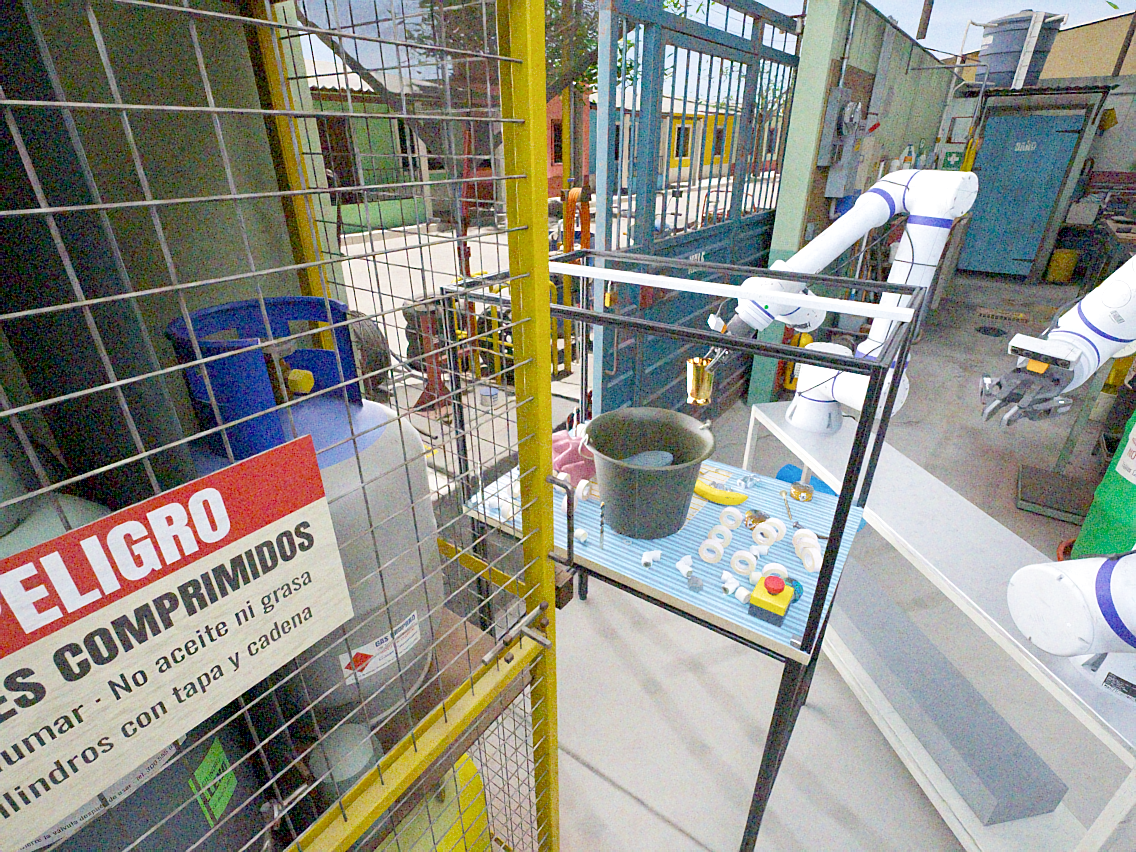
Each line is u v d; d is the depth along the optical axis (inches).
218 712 22.34
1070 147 258.31
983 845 53.41
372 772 26.75
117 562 14.70
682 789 63.82
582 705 73.31
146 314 32.71
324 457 28.87
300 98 33.13
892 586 92.71
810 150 124.01
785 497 60.53
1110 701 42.27
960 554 57.24
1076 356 34.26
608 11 71.68
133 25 28.92
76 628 14.35
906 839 59.22
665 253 102.07
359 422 31.79
